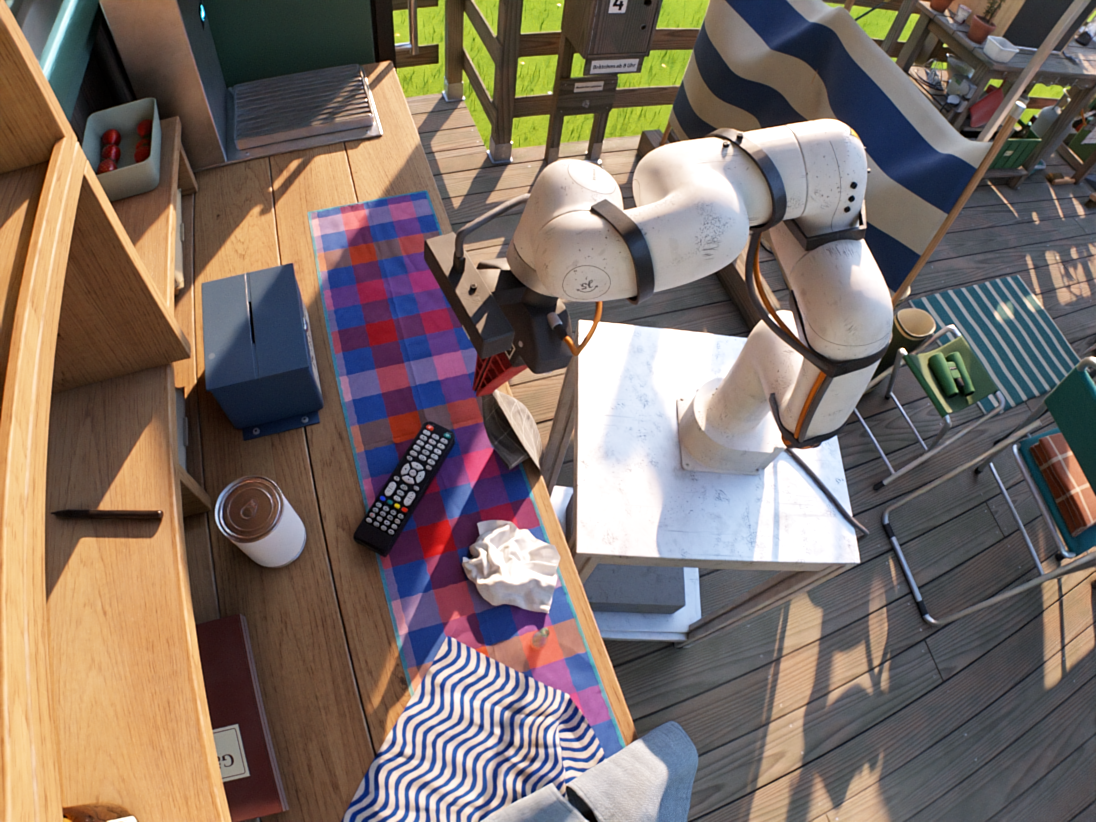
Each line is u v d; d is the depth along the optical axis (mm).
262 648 679
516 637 720
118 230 512
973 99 2214
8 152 396
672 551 843
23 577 266
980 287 2480
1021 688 1585
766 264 2362
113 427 636
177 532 589
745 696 1543
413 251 1007
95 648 517
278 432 820
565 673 704
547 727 644
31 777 219
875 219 1430
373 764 629
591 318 2126
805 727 1508
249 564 727
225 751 595
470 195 2379
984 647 1650
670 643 1601
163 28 814
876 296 477
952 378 1611
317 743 634
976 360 1667
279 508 659
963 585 1753
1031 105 3272
